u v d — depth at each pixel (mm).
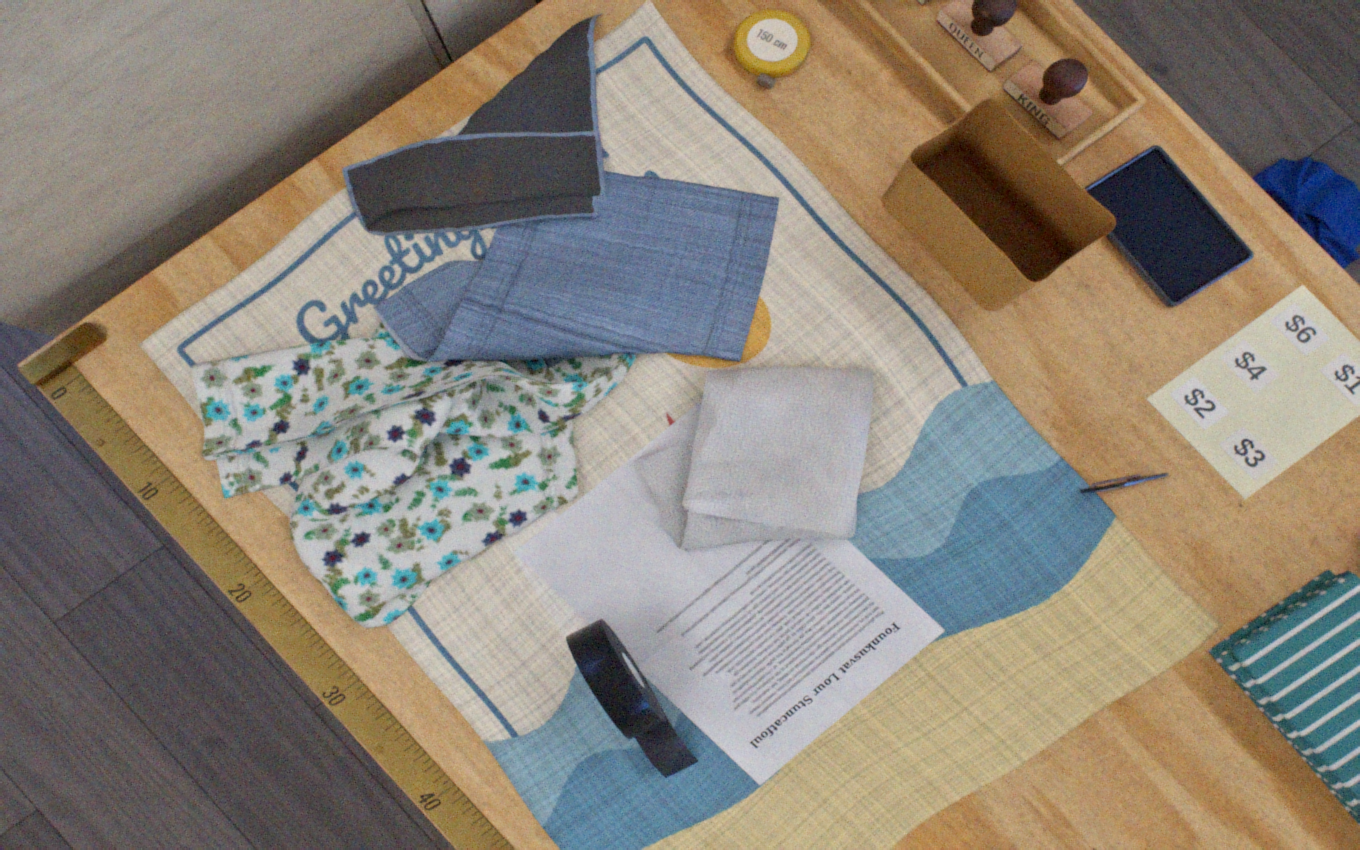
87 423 953
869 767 930
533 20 981
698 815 928
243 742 1818
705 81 975
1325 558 943
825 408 920
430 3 954
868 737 932
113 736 1820
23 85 734
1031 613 939
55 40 716
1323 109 1894
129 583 1838
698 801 929
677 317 946
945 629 939
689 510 914
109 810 1811
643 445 951
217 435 941
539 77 967
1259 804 928
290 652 938
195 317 960
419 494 936
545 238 958
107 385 957
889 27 954
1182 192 958
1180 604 939
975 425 951
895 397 954
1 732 1820
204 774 1815
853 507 912
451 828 926
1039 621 938
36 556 1842
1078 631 938
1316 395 953
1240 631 932
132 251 1005
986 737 931
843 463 913
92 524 1846
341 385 927
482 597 942
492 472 938
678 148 971
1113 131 972
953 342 956
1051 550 944
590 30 961
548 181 957
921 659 937
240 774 1814
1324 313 958
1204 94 1897
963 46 970
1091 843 926
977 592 941
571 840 926
